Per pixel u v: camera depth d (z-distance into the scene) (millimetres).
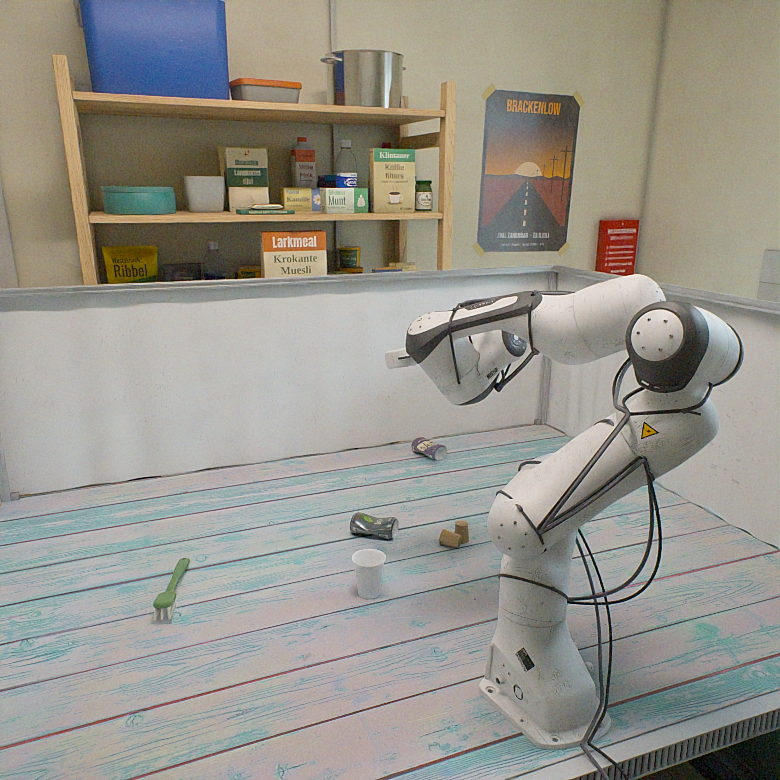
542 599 1097
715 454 1792
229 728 1097
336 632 1326
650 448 948
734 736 1132
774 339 1593
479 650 1276
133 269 2244
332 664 1239
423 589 1465
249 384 2055
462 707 1139
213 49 1917
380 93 2117
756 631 1340
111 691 1178
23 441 1875
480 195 2700
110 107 1939
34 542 1662
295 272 2097
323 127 2416
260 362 2051
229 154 2150
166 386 1968
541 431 2403
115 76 1852
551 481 1014
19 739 1082
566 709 1072
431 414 2318
